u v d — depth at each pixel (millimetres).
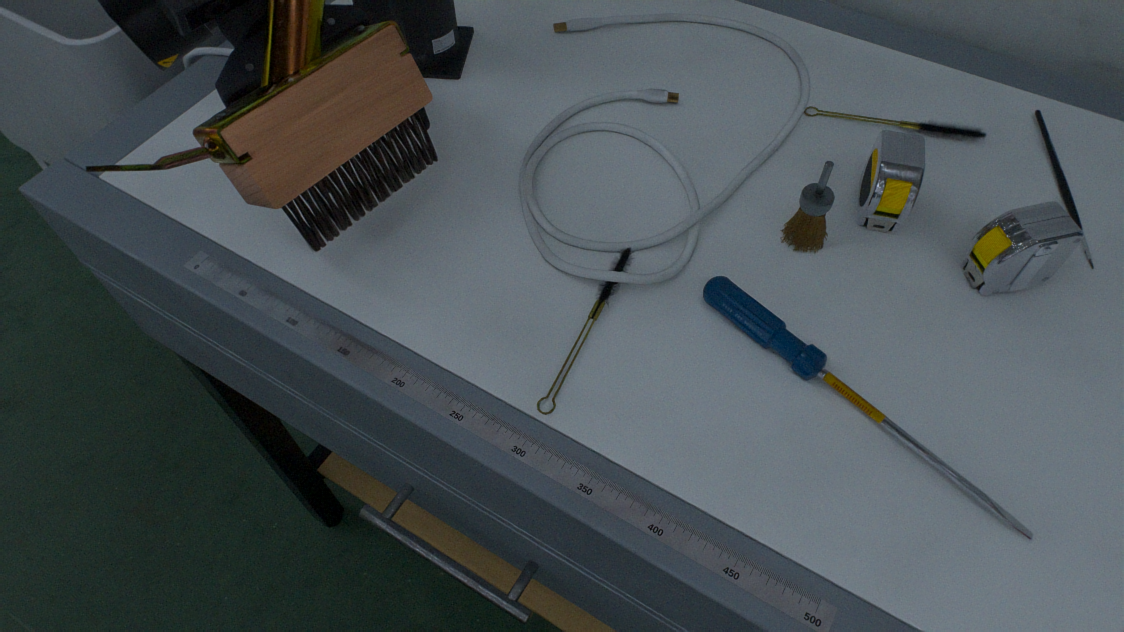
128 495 1340
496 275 569
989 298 549
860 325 537
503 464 480
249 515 1314
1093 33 686
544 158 641
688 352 526
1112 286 553
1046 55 720
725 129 658
